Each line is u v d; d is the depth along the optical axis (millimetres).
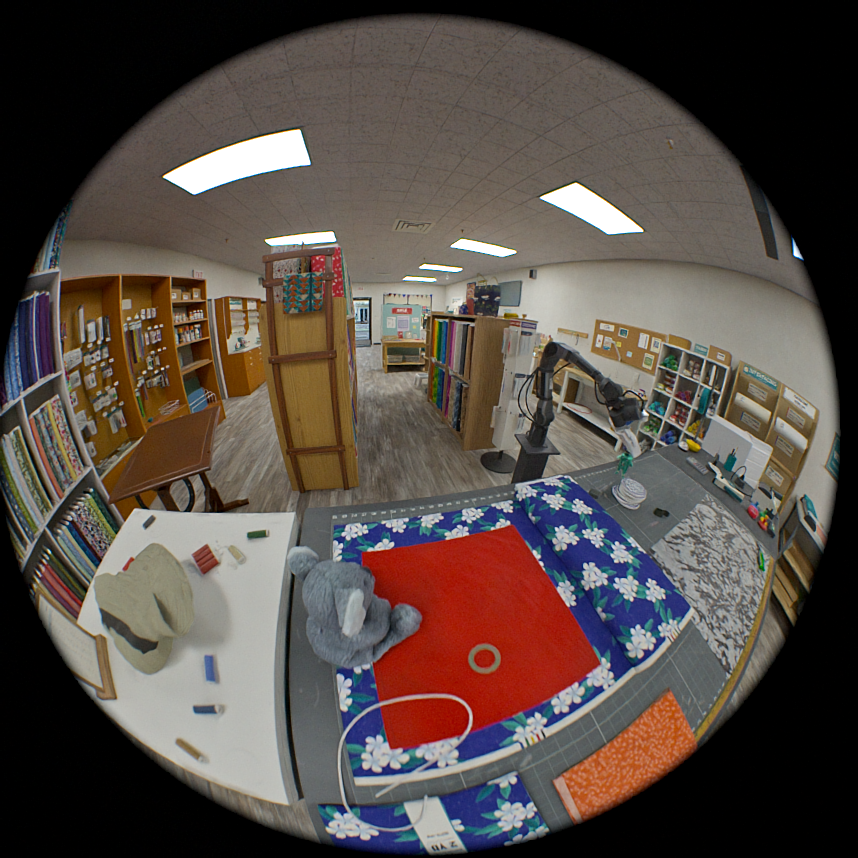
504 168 1204
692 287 1449
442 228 2970
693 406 1689
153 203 601
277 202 1650
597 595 343
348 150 1015
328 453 1881
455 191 1768
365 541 528
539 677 249
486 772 107
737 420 1205
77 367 629
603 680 206
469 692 243
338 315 1443
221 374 3847
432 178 1532
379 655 289
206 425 1141
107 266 691
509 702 218
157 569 236
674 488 661
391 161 1238
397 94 452
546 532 518
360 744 156
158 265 1551
